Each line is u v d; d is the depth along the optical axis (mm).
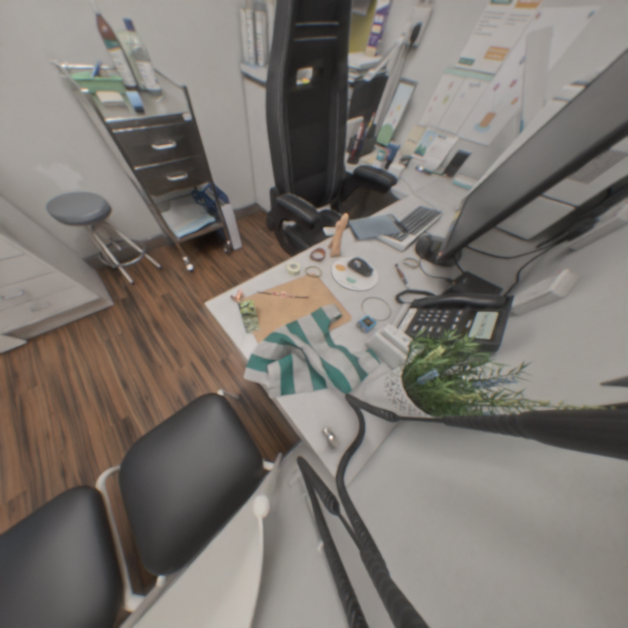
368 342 487
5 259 907
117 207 1370
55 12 875
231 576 280
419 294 609
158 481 532
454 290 561
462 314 441
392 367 470
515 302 452
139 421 1032
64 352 1201
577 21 717
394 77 1064
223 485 540
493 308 420
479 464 219
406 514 230
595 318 291
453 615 146
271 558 357
